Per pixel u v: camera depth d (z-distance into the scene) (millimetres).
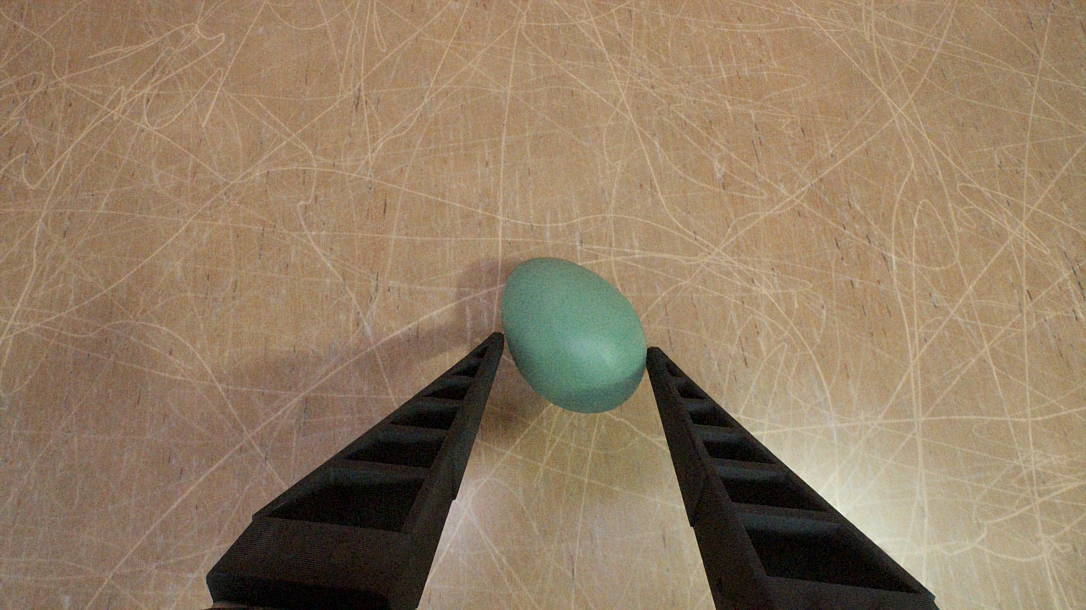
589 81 256
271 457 201
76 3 259
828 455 208
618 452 206
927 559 198
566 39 263
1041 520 204
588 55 260
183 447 201
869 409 214
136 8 259
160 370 209
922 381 218
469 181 238
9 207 226
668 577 193
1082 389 220
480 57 258
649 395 213
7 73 246
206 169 235
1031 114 259
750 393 214
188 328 214
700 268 229
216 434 202
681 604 191
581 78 256
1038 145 254
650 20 268
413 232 230
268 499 196
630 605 190
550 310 164
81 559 188
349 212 231
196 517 194
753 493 112
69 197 229
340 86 250
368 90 250
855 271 232
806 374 217
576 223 234
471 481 201
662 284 227
